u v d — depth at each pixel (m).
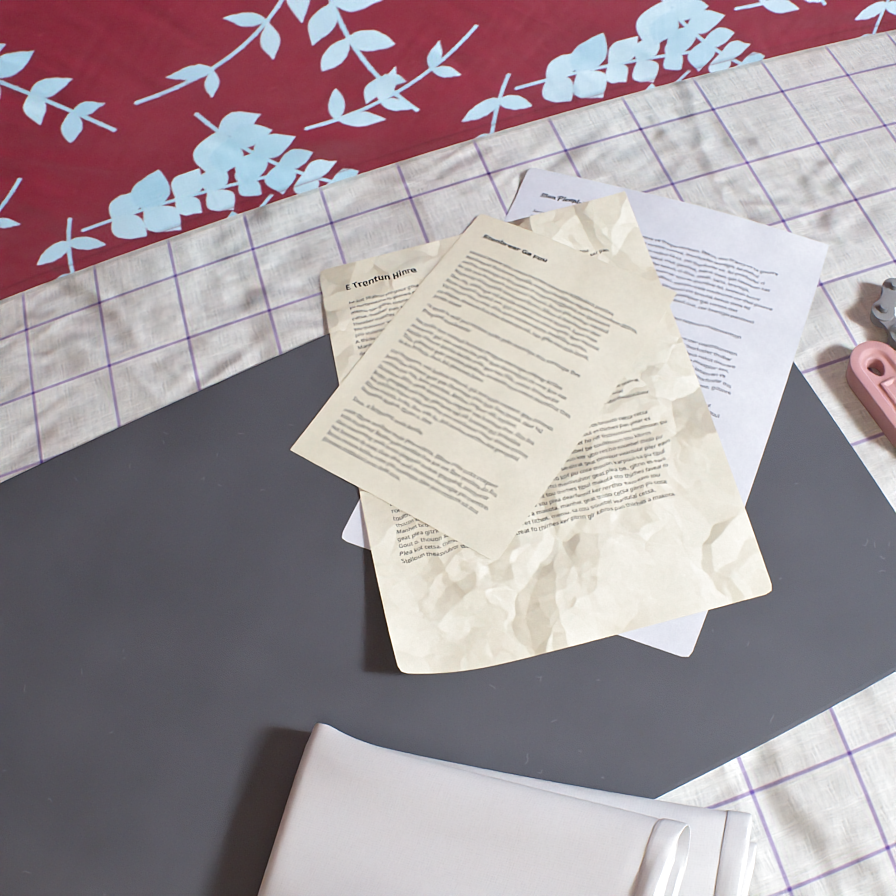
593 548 0.687
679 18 0.810
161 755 0.661
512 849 0.562
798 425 0.709
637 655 0.654
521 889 0.550
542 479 0.711
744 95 0.848
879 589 0.652
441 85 0.807
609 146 0.838
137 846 0.636
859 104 0.832
